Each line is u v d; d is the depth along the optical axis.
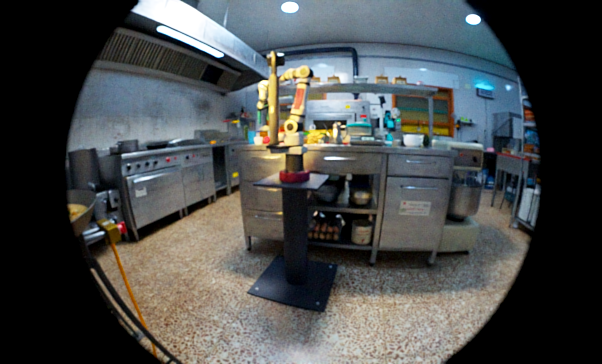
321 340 0.778
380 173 1.272
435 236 1.221
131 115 1.965
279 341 0.770
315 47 4.241
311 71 0.981
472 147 1.272
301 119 1.053
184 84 2.842
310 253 1.623
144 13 0.979
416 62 3.747
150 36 1.627
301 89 1.007
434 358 0.522
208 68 3.335
